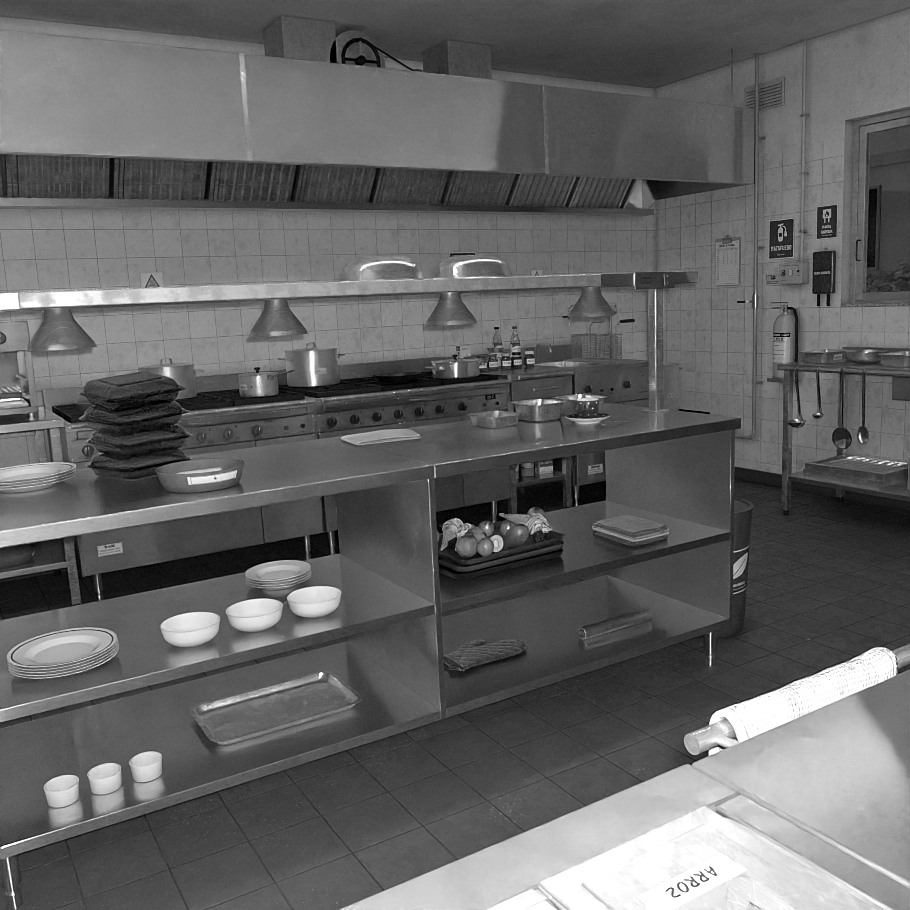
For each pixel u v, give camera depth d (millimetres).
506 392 5153
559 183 5841
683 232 6402
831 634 3396
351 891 2026
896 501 5228
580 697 2964
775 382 5880
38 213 4461
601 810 743
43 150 3506
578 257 6283
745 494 5794
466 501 5104
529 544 2854
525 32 4949
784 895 612
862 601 3733
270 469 2423
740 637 3411
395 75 4252
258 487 2182
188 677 3272
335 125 4127
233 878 2090
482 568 2696
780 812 728
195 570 4643
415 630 2593
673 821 712
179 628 2299
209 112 3822
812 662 3150
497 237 5909
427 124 4374
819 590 3895
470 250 5813
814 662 3150
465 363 5065
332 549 4782
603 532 3067
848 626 3467
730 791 761
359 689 2685
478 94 4502
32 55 3441
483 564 2686
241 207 4863
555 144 4788
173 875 2110
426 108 4360
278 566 2765
